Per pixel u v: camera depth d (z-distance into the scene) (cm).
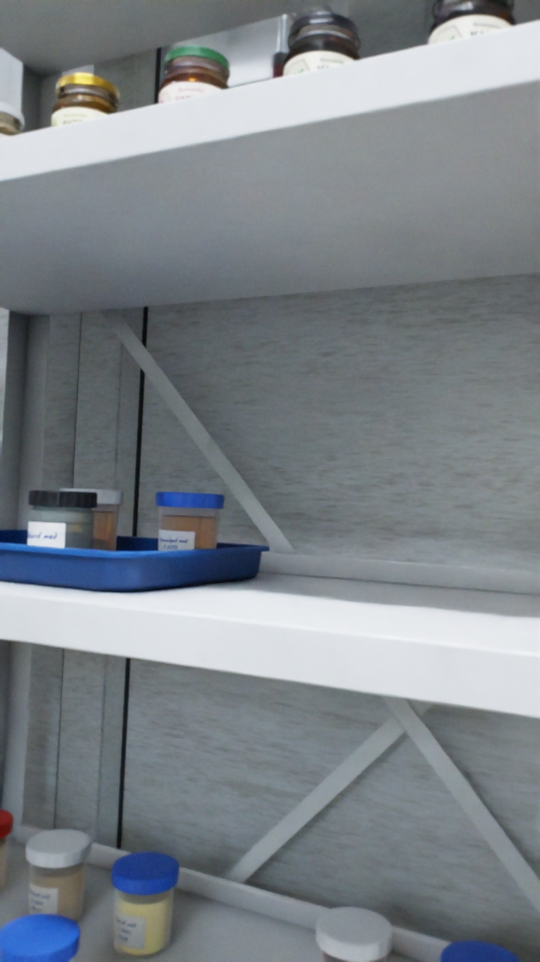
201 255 72.9
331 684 44.9
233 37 399.7
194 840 92.2
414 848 81.0
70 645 53.1
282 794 87.6
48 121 101.0
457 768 79.5
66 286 85.6
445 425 81.7
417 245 67.6
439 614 54.2
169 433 96.4
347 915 67.6
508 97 43.3
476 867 78.2
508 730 77.5
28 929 63.2
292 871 86.7
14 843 95.8
